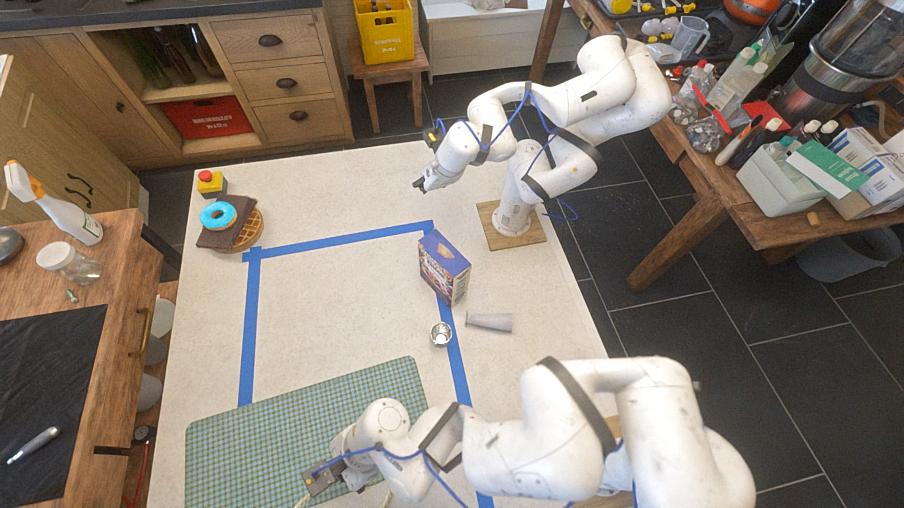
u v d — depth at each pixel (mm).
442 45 2472
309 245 1170
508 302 1098
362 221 1221
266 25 1665
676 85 1556
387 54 2051
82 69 1660
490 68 2693
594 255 2042
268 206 1238
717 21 1802
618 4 1728
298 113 2059
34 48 1556
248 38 1695
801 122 1238
